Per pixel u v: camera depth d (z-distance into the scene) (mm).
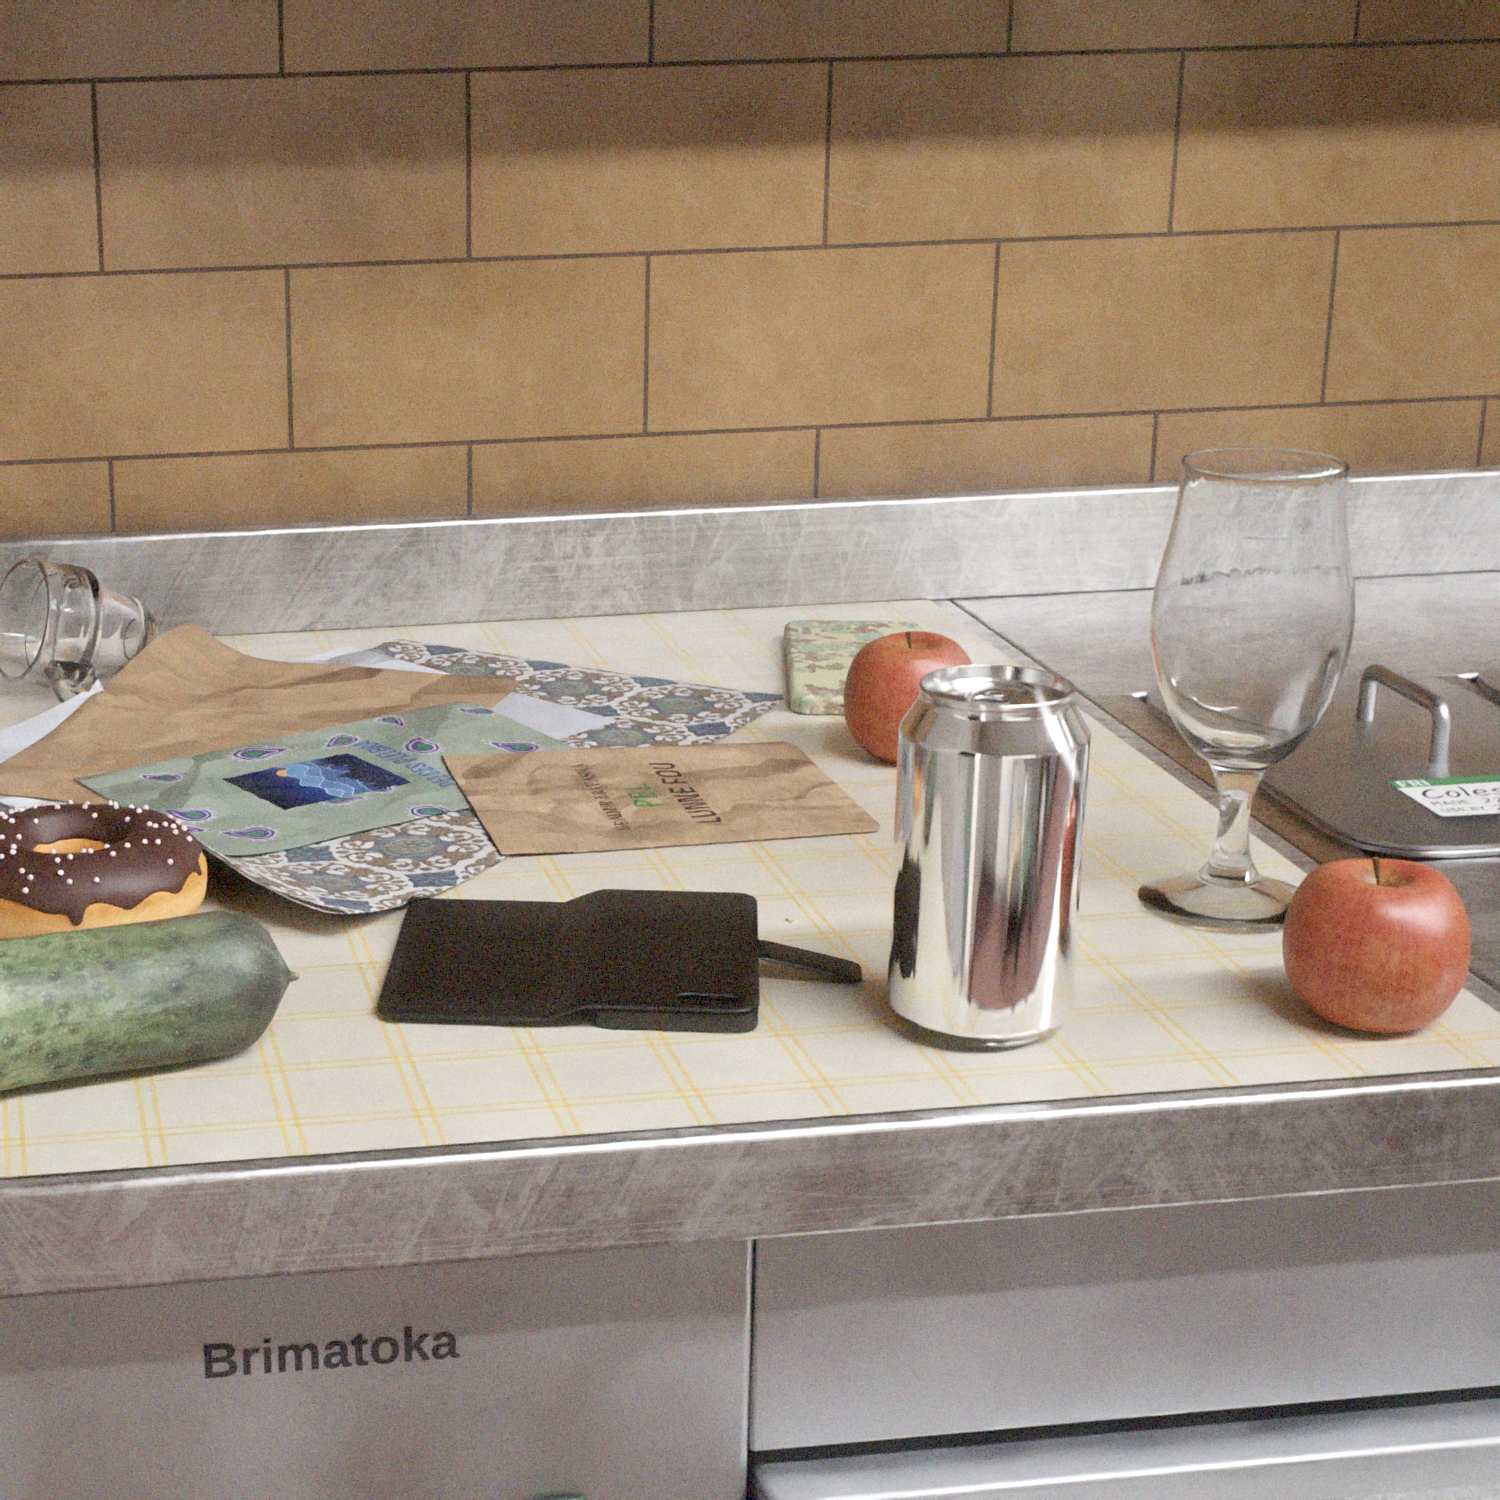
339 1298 971
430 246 1540
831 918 1136
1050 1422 1025
